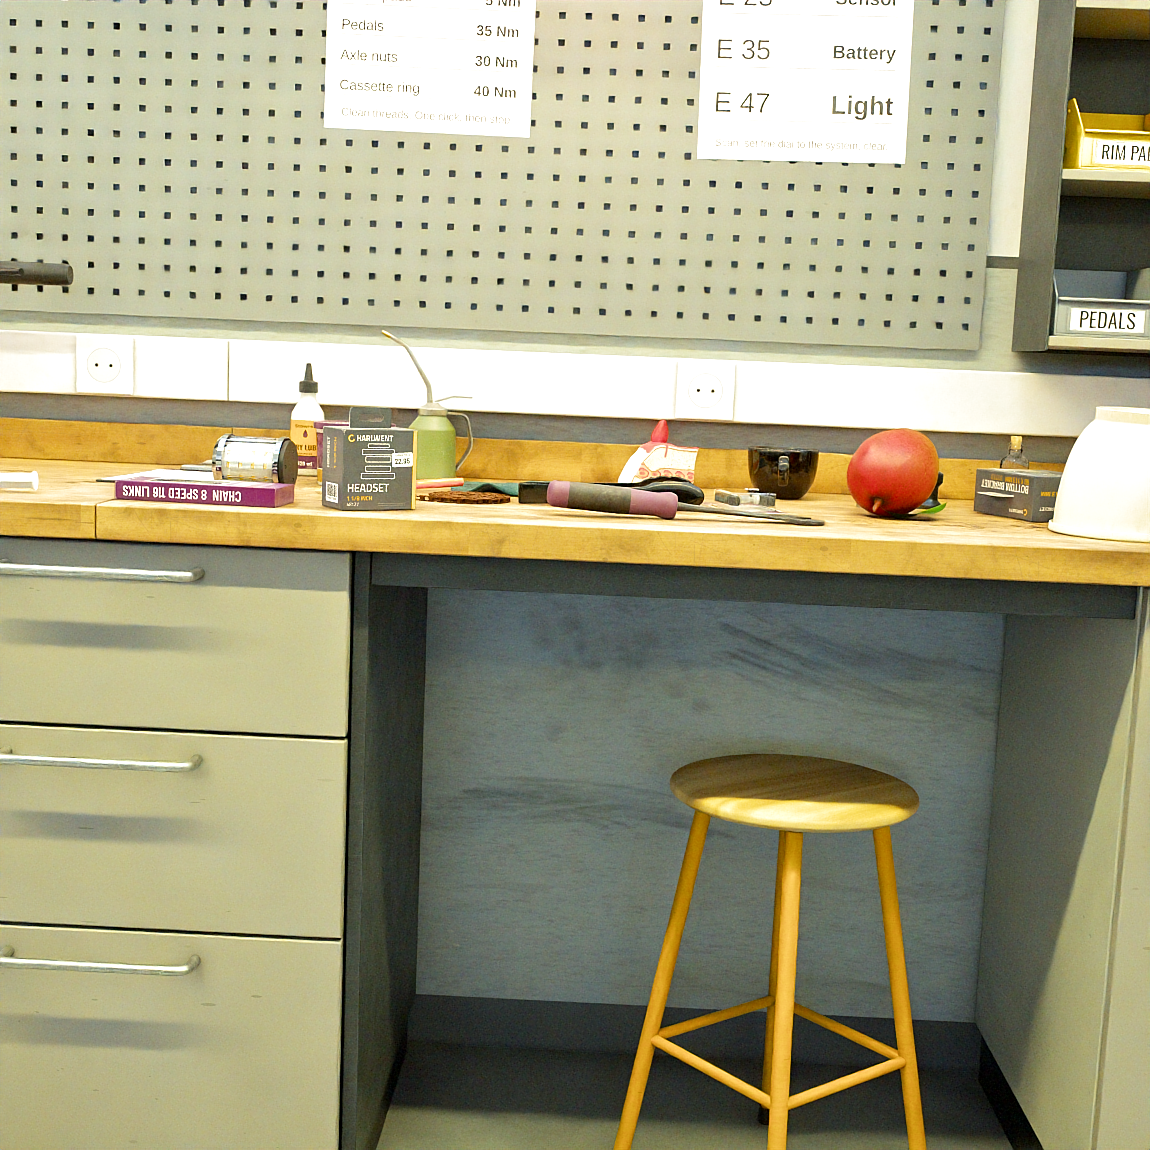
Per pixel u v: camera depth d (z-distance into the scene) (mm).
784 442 2348
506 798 2434
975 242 2285
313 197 2303
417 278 2315
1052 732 2086
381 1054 2080
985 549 1719
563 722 2415
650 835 2435
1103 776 1867
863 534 1761
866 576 1782
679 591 1791
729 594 1789
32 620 1786
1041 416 2278
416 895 2404
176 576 1732
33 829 1820
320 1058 1847
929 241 2286
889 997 2459
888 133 2267
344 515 1736
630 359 2284
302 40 2274
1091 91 2250
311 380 2244
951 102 2259
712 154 2278
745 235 2293
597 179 2288
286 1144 1863
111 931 1835
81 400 2370
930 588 1782
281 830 1811
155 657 1788
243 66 2281
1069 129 2138
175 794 1809
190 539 1743
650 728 2412
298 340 2348
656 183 2286
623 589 1792
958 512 2105
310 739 1798
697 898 2447
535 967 2470
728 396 2278
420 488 2060
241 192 2306
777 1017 1887
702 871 2441
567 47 2264
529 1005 2477
